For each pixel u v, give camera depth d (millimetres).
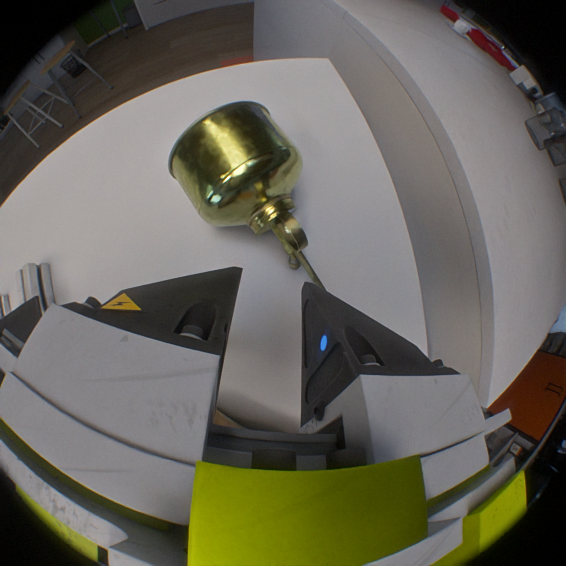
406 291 210
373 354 59
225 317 57
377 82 293
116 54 886
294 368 203
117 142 177
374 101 335
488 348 255
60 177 169
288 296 200
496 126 234
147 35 900
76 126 927
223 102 186
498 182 233
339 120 197
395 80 249
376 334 69
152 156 183
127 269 186
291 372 203
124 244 185
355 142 200
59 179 169
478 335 280
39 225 169
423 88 215
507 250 238
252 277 197
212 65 1010
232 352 198
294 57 518
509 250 239
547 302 266
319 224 200
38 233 170
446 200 287
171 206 188
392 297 209
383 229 205
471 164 226
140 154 181
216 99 185
